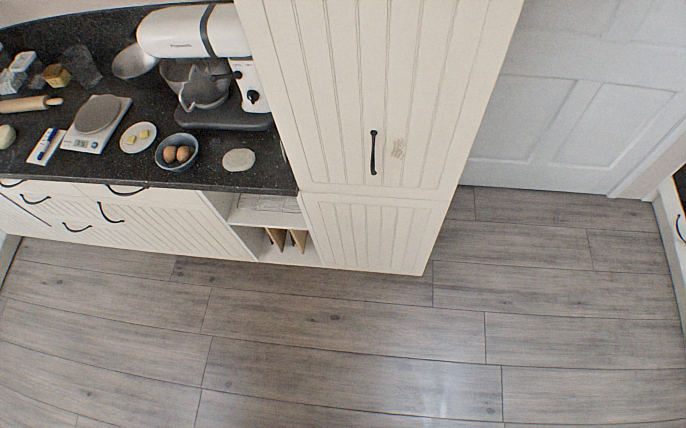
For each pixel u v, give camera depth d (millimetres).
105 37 1322
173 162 1097
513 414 1498
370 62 632
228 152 1086
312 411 1554
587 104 1412
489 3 511
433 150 833
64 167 1126
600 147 1635
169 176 1080
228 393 1603
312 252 1727
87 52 1394
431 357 1636
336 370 1632
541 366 1584
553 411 1489
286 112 770
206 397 1598
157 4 1198
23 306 1836
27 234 1833
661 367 1526
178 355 1693
